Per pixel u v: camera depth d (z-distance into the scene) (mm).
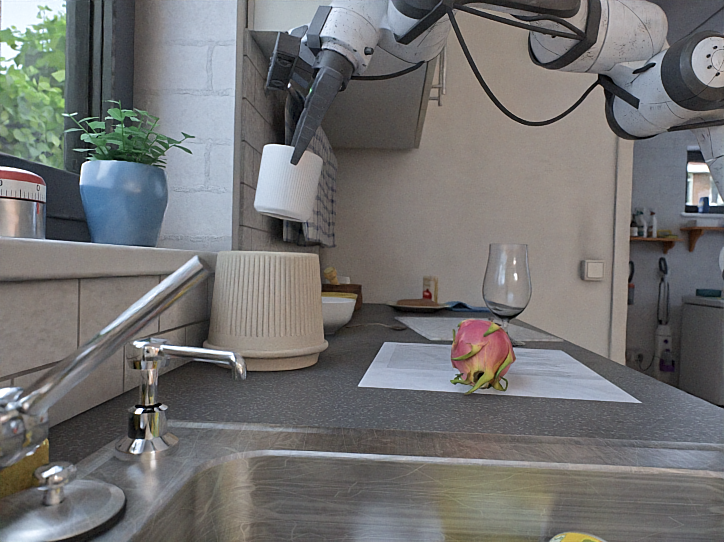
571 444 393
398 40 709
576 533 324
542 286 1808
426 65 1038
